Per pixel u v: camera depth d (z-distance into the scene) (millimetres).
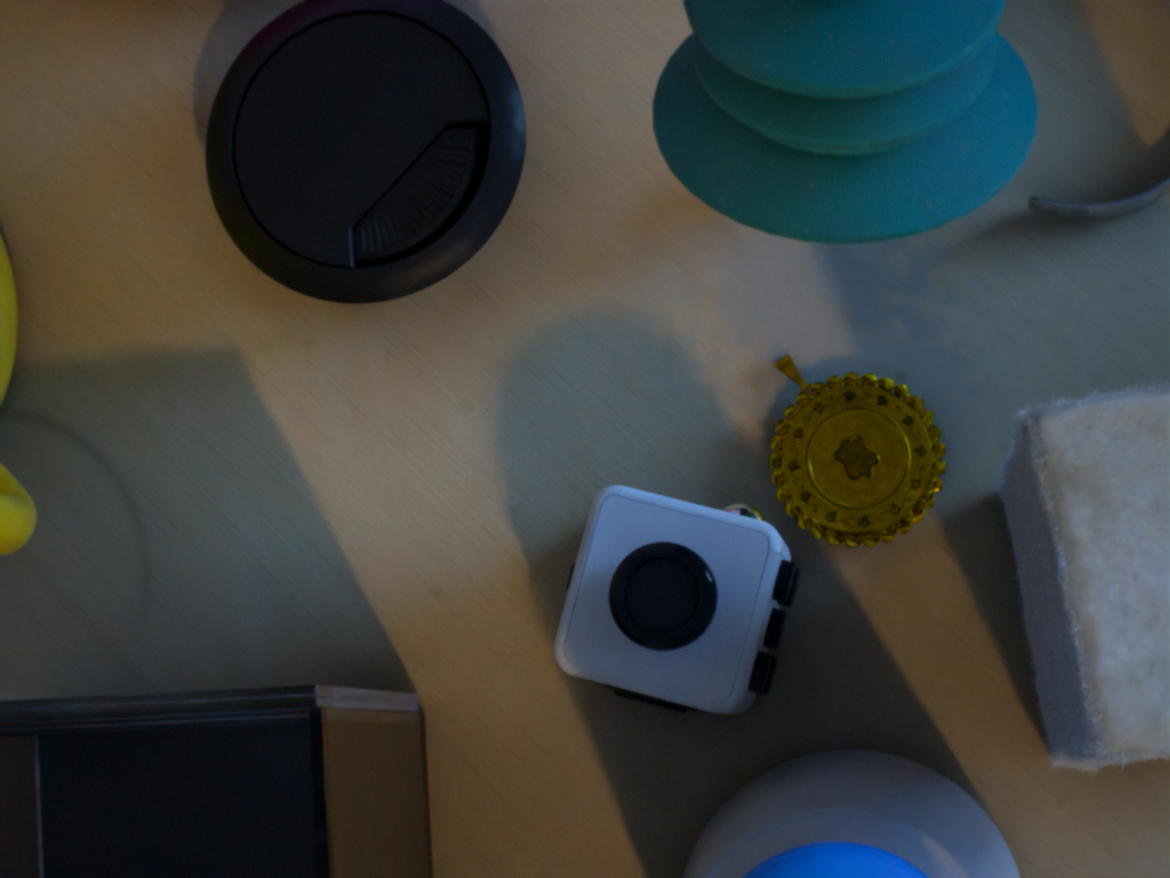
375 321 436
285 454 435
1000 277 420
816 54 181
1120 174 419
